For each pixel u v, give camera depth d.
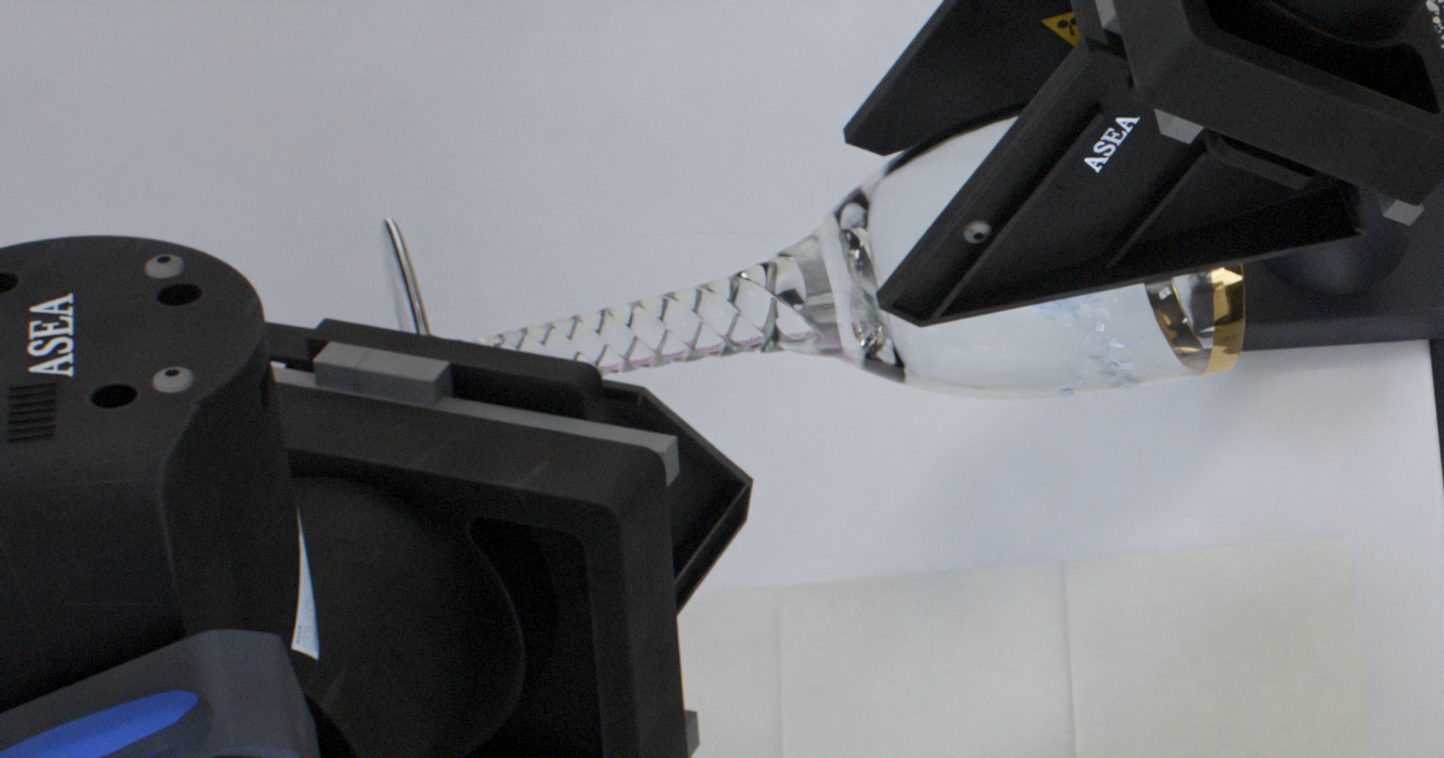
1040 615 1.068
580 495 0.666
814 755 1.046
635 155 1.155
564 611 0.696
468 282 1.131
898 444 1.099
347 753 0.635
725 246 1.137
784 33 1.179
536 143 1.158
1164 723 1.050
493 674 0.679
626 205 1.145
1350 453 1.096
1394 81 0.857
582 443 0.679
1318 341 1.111
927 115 0.898
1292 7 0.832
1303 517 1.085
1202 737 1.048
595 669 0.701
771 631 1.066
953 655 1.062
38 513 0.553
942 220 0.855
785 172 1.151
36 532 0.554
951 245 0.860
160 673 0.554
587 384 0.688
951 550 1.080
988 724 1.050
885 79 0.892
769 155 1.154
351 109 1.165
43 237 1.141
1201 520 1.085
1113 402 1.106
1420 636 1.064
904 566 1.078
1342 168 0.835
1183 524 1.084
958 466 1.095
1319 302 1.108
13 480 0.551
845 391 1.109
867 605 1.071
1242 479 1.092
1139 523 1.084
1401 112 0.831
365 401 0.688
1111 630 1.066
